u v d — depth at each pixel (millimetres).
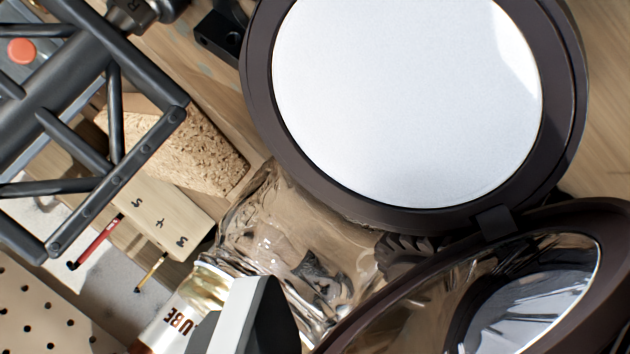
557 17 119
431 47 132
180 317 576
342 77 144
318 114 153
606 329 90
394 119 146
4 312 600
